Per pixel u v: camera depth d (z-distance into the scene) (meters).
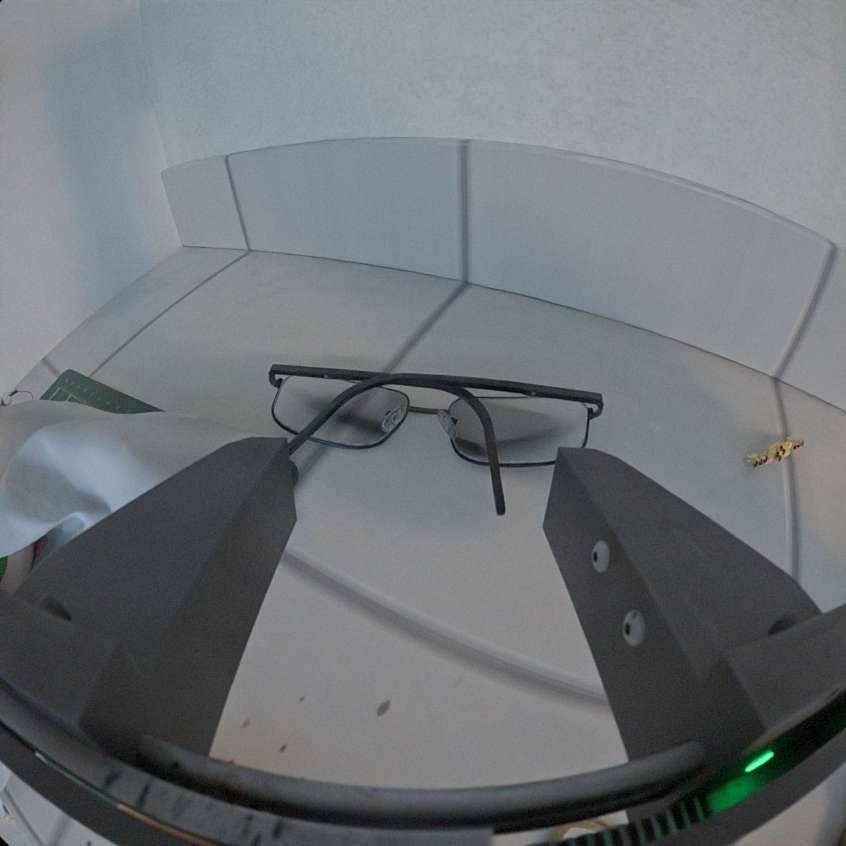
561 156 0.167
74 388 0.203
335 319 0.229
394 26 0.151
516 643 0.111
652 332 0.211
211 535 0.062
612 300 0.209
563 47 0.131
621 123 0.148
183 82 0.217
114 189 0.256
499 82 0.159
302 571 0.129
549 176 0.177
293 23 0.162
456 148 0.187
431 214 0.224
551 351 0.201
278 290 0.260
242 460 0.087
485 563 0.130
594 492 0.082
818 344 0.152
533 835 0.068
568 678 0.101
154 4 0.152
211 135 0.253
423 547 0.135
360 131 0.212
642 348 0.201
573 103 0.152
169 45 0.188
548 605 0.118
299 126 0.223
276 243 0.296
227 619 0.061
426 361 0.199
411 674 0.106
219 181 0.272
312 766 0.085
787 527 0.123
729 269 0.160
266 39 0.175
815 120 0.087
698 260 0.167
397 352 0.205
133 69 0.199
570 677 0.101
